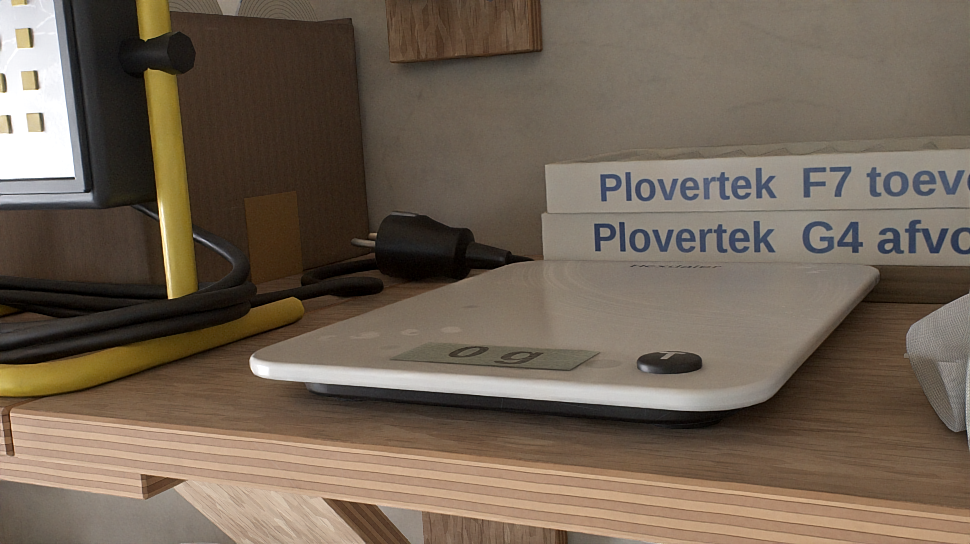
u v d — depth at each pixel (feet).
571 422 1.060
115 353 1.348
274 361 1.135
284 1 2.272
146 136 1.459
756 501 0.860
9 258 1.998
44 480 1.343
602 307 1.321
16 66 1.423
